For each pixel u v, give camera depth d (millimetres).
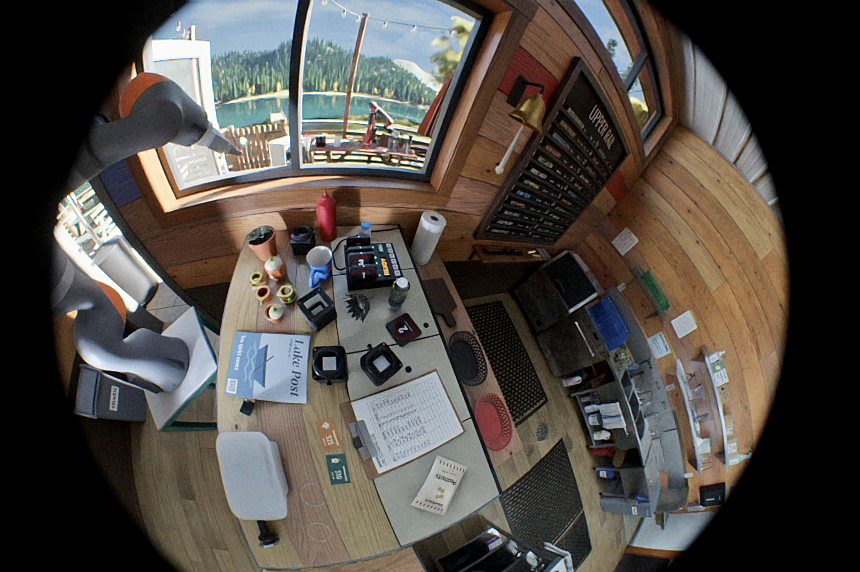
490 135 638
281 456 302
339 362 440
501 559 447
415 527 274
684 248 734
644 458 679
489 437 609
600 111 487
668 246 901
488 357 1828
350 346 542
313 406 411
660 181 805
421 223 859
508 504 957
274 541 130
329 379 400
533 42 261
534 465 1223
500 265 1742
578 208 1238
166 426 216
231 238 615
